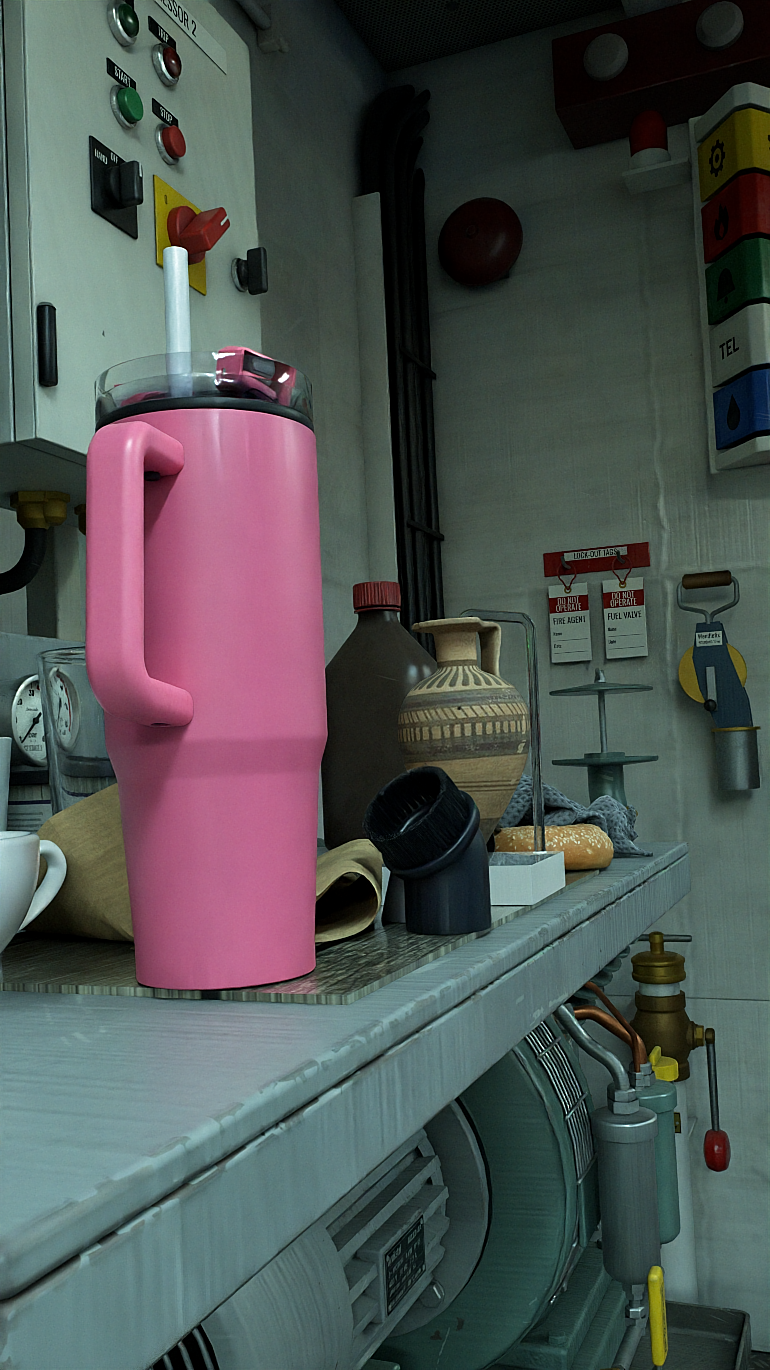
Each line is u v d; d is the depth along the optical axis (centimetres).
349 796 96.0
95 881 48.5
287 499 40.0
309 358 180.6
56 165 75.3
